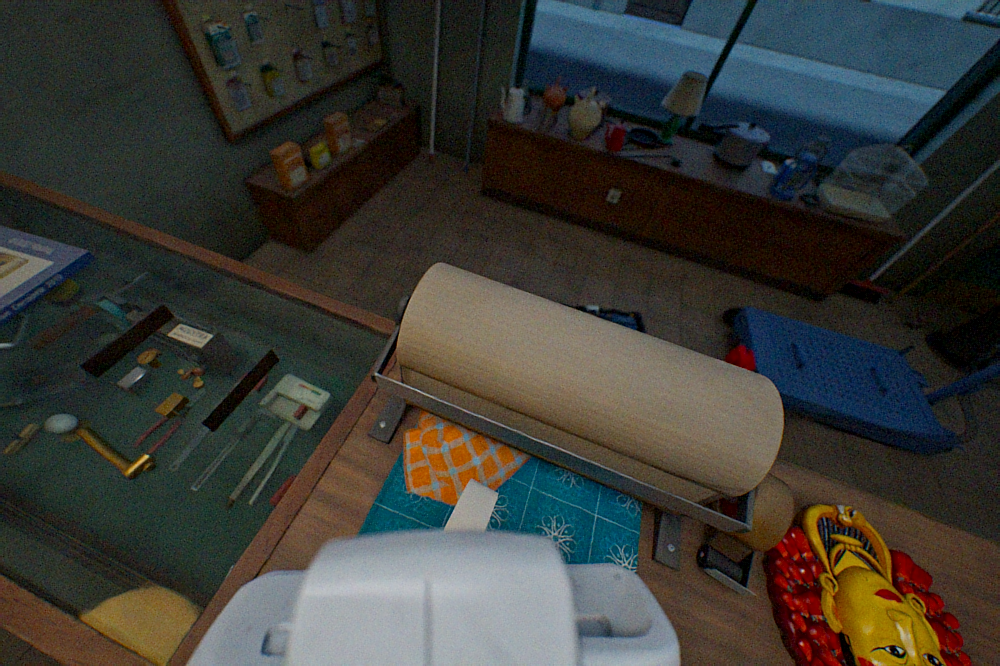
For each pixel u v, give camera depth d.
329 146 2.060
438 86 2.642
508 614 0.081
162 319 0.696
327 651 0.076
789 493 0.510
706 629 0.505
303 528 0.524
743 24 1.963
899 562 0.553
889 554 0.557
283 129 1.983
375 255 2.178
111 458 0.539
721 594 0.532
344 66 2.201
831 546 0.560
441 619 0.079
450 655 0.077
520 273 2.223
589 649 0.132
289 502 0.542
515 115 2.227
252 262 2.034
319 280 2.008
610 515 0.580
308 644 0.077
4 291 0.683
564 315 0.410
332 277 2.032
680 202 2.240
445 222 2.447
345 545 0.091
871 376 1.796
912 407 1.706
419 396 0.443
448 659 0.077
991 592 0.575
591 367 0.377
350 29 2.145
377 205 2.477
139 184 1.440
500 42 2.311
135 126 1.364
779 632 0.512
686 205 2.240
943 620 0.523
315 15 1.890
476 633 0.079
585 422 0.388
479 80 2.515
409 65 2.609
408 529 0.536
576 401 0.380
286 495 0.548
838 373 1.784
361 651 0.077
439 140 2.945
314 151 1.916
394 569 0.084
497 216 2.553
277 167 1.757
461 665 0.077
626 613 0.162
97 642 0.431
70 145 1.216
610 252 2.448
